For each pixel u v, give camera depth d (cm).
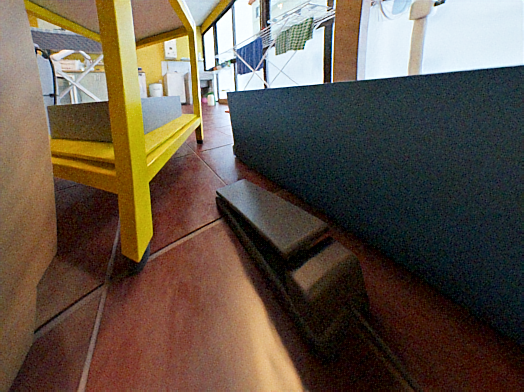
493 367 14.1
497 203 13.6
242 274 16.9
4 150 11.6
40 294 17.7
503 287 14.6
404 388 12.7
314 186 23.8
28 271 13.7
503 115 12.7
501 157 13.0
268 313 14.6
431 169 15.0
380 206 18.1
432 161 14.9
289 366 12.7
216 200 25.7
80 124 31.4
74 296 16.9
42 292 17.8
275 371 12.5
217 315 14.5
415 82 14.7
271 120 29.1
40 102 15.5
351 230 21.0
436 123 14.4
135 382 12.5
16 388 13.5
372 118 17.0
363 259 18.6
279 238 15.2
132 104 17.0
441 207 15.2
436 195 15.2
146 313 15.0
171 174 37.4
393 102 15.8
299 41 128.1
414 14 87.7
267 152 31.5
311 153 23.2
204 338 13.6
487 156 13.3
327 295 12.9
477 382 13.5
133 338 13.9
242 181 27.9
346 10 38.8
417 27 88.0
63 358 13.9
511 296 14.5
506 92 12.5
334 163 20.8
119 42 15.6
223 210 23.5
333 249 15.4
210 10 310.8
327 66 133.9
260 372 12.5
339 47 40.1
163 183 33.8
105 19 15.9
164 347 13.4
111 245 21.0
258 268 17.3
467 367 13.9
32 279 14.2
